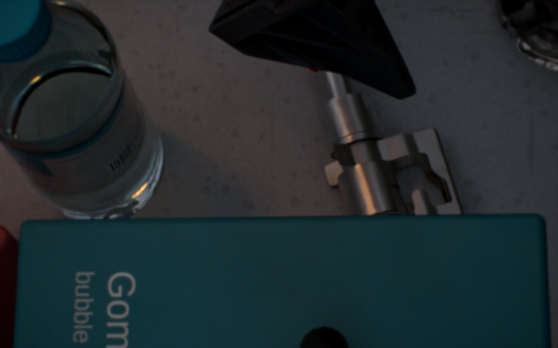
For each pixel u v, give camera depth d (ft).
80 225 1.833
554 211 2.515
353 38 1.986
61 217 2.571
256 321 1.786
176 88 2.619
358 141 2.491
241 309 1.791
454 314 1.772
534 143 2.549
